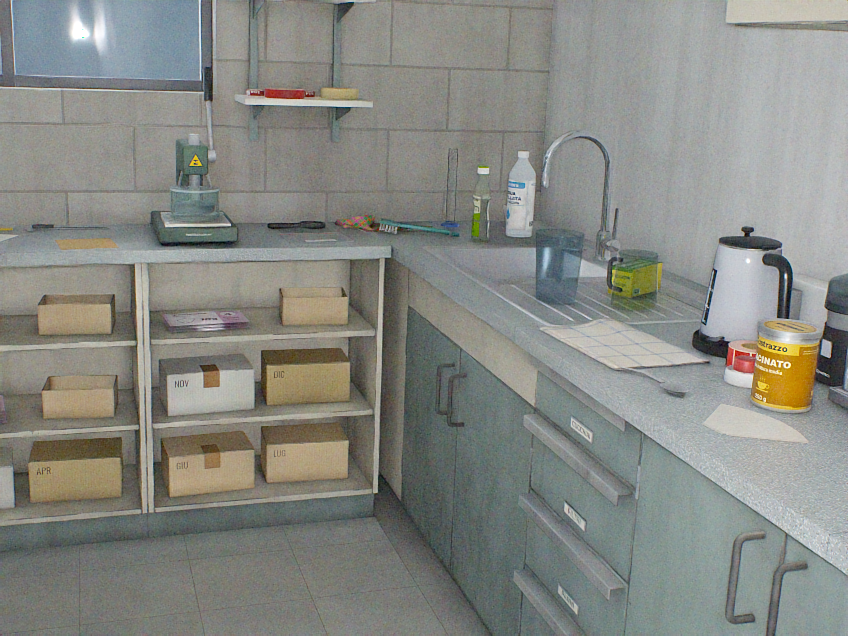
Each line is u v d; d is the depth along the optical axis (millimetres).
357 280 3427
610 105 3164
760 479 1457
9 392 3292
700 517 1658
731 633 1588
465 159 3559
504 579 2473
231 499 3221
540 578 2271
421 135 3494
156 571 3007
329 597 2901
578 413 2062
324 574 3027
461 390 2712
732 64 2564
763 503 1419
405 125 3470
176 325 3101
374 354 3256
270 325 3233
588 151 3313
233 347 3467
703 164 2700
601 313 2379
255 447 3575
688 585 1700
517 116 3576
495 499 2510
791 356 1714
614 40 3125
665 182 2880
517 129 3587
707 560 1644
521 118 3582
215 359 3291
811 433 1647
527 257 3151
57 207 3213
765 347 1738
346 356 3378
